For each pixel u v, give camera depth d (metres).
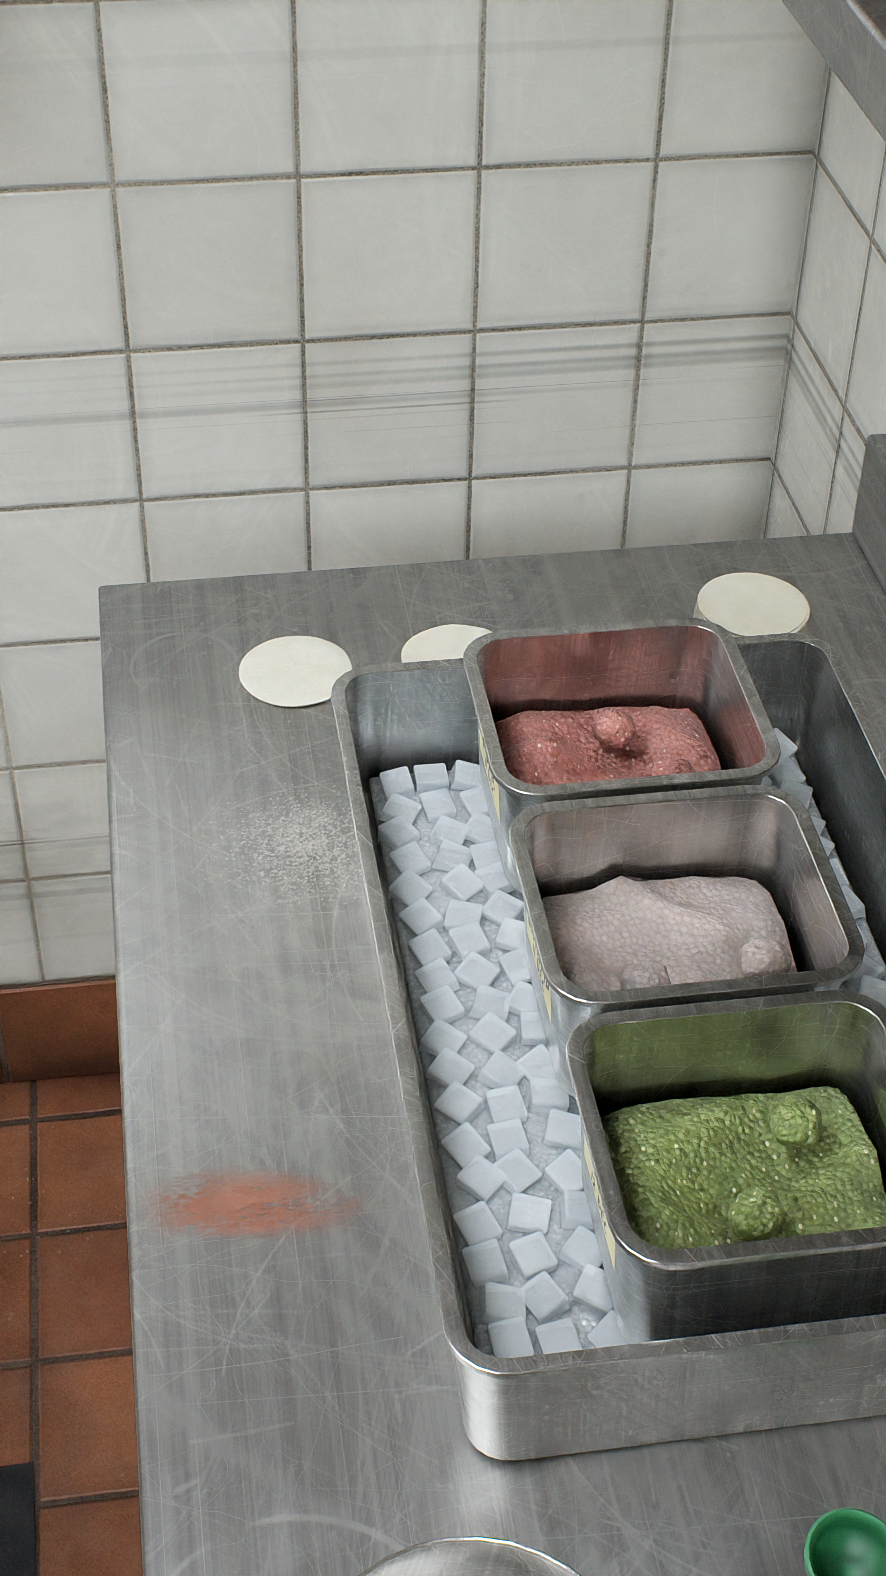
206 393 1.860
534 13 1.682
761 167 1.798
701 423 1.957
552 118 1.742
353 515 1.966
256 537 1.966
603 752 1.350
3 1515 1.973
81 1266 2.200
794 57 1.739
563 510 1.998
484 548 2.013
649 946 1.216
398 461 1.935
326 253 1.790
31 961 2.277
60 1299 2.168
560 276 1.837
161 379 1.844
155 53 1.658
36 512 1.913
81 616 1.994
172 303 1.799
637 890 1.231
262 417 1.884
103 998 2.320
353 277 1.808
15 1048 2.350
